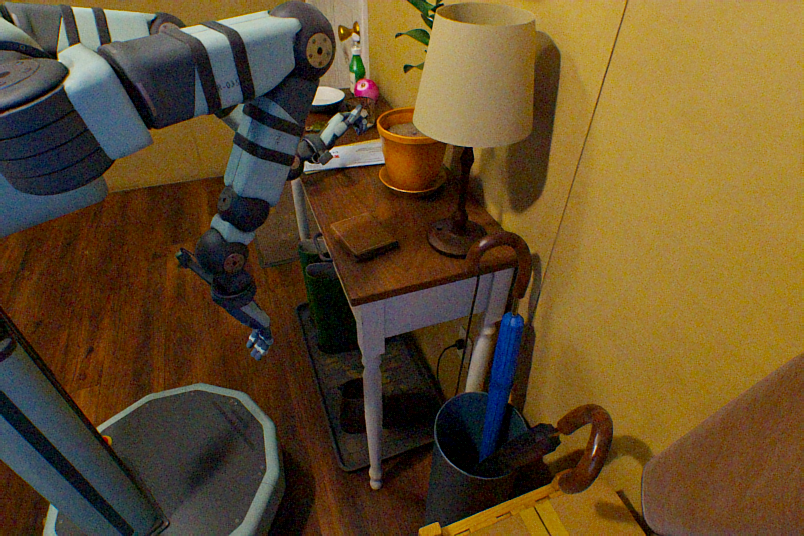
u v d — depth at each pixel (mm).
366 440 1414
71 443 730
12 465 683
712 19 451
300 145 957
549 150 733
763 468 343
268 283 1947
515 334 849
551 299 818
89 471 781
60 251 2073
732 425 408
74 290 1885
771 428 356
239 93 510
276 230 2226
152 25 761
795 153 409
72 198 549
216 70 480
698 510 409
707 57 464
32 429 669
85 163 421
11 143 381
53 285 1904
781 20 396
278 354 1662
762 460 349
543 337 871
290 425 1450
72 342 1679
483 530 634
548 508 657
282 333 1738
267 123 562
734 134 456
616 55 570
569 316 779
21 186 415
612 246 648
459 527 794
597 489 681
